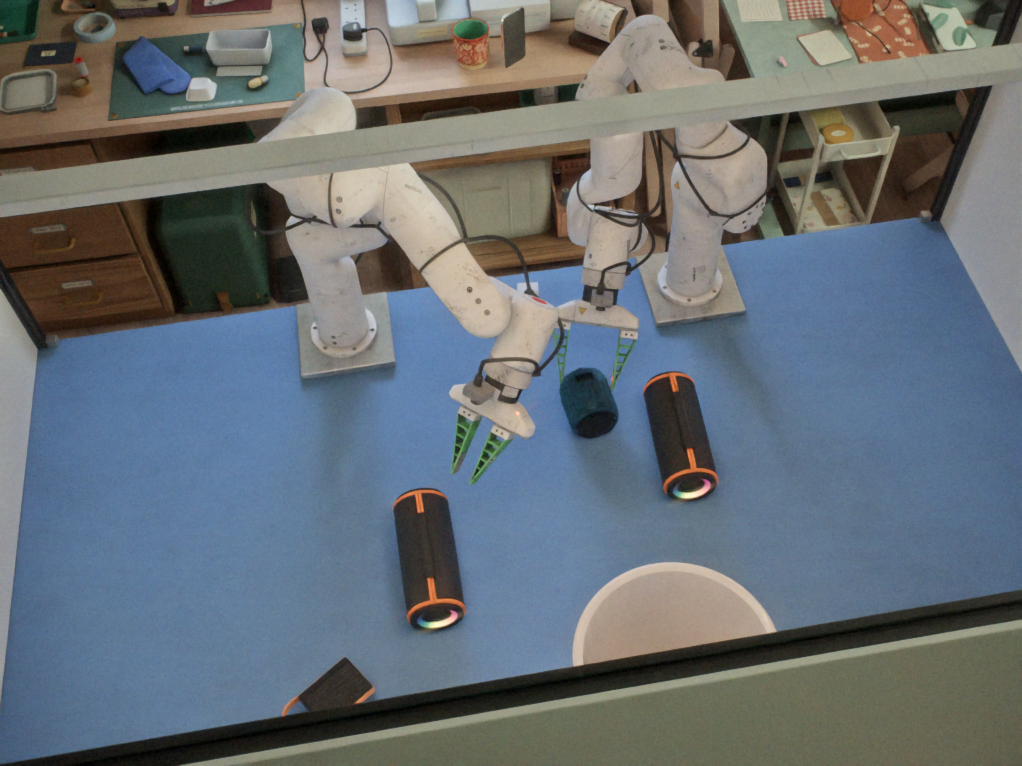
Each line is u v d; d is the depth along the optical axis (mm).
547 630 1795
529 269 3381
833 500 1921
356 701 1704
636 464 1973
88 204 946
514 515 1919
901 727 842
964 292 2185
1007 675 782
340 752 683
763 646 709
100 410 2068
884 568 1845
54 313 3153
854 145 3008
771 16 2872
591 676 701
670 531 1894
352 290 2004
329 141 965
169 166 951
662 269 2202
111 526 1924
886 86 991
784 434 2002
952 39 2749
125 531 1918
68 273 3036
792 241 2274
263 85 2725
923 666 737
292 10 2901
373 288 3351
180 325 2182
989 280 2135
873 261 2237
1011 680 793
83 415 2062
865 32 2822
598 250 1908
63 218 2876
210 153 960
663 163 3185
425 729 680
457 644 1784
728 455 1979
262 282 3260
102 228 2923
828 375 2076
